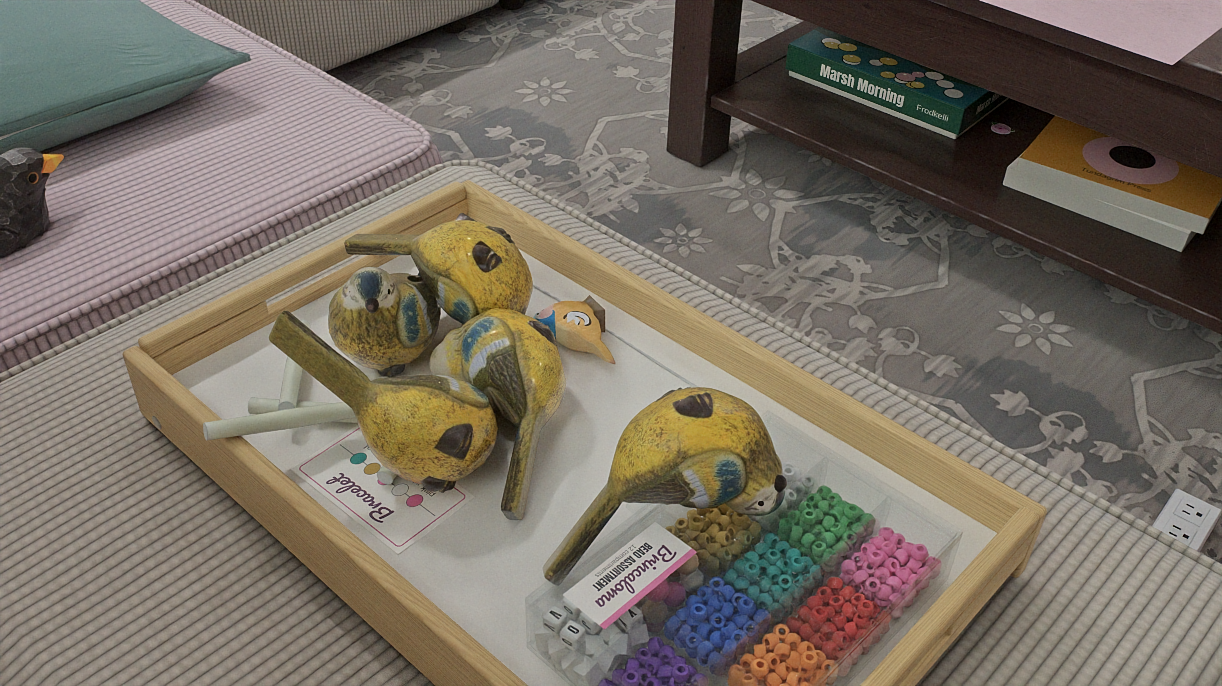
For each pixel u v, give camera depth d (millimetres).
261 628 668
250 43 1249
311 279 920
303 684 639
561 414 760
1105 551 724
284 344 665
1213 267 1497
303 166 1051
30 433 780
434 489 680
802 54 1841
